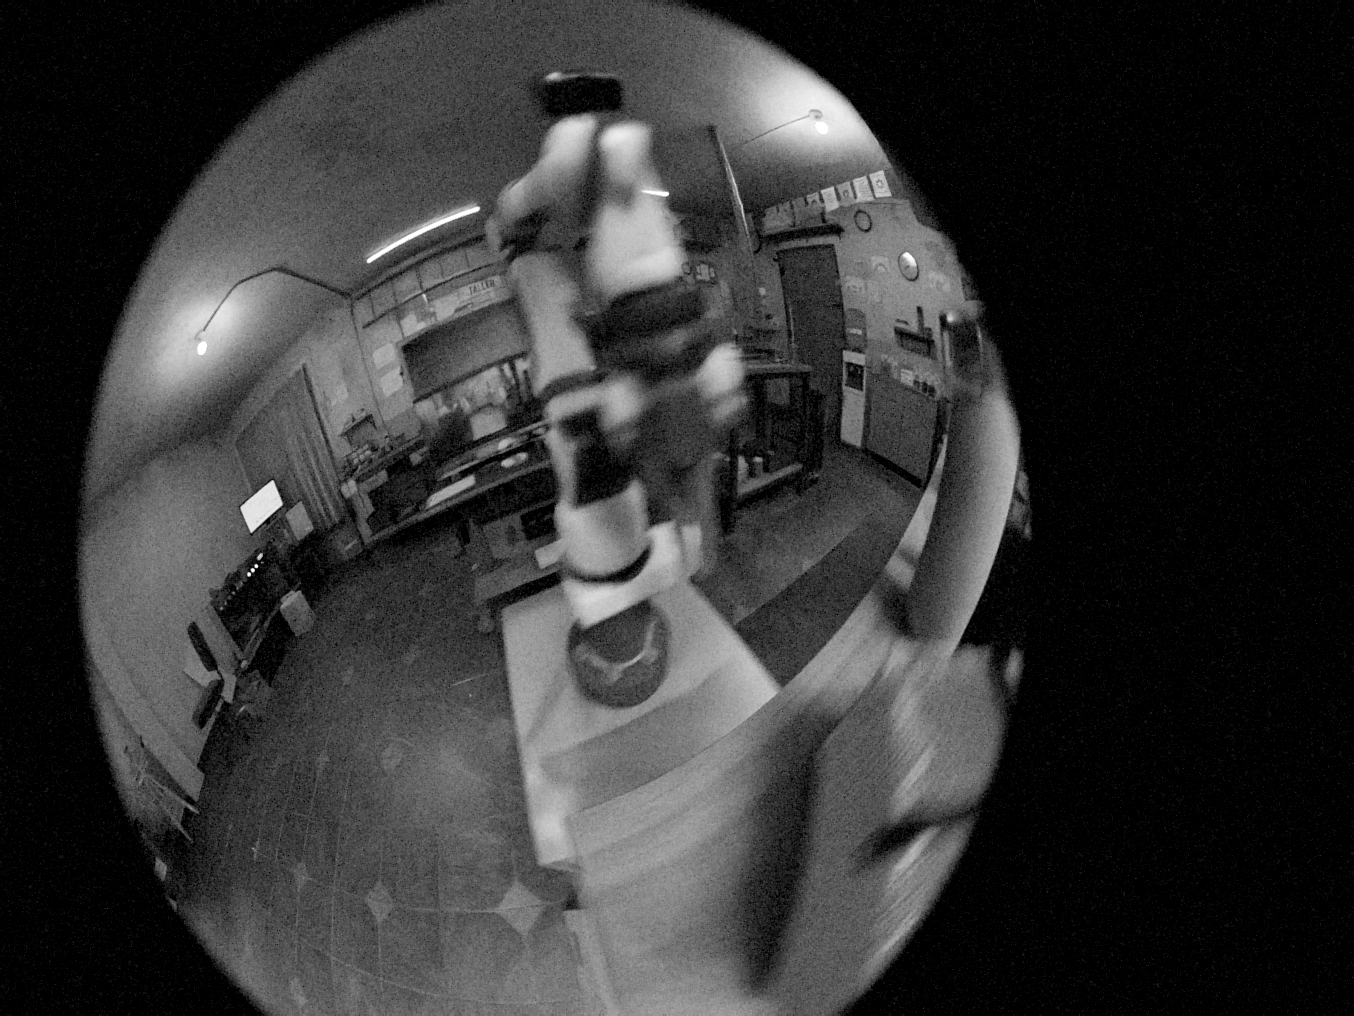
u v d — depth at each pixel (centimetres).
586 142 5.5
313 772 89.4
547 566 134.8
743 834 9.4
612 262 9.8
